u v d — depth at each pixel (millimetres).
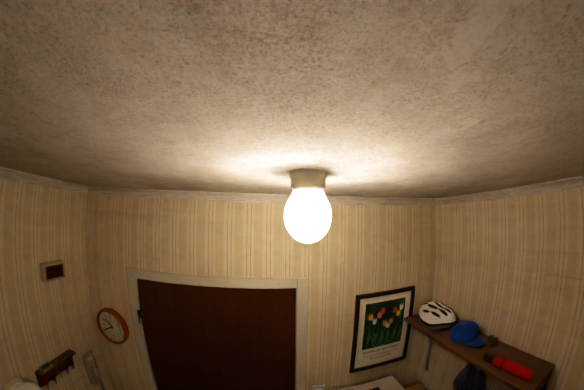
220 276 998
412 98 170
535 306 480
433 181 603
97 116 176
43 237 538
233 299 993
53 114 142
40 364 312
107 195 931
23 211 428
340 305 1082
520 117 156
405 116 206
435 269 1204
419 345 1128
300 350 996
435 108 181
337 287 1093
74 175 533
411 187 749
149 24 83
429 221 1251
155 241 959
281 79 155
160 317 900
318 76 151
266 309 1014
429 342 1097
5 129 125
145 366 808
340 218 1147
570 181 396
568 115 115
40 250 508
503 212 752
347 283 1105
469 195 953
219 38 107
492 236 806
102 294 840
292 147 330
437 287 1155
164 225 980
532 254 561
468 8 66
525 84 105
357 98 180
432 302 1011
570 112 109
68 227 725
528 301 523
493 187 694
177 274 948
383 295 1109
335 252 1118
